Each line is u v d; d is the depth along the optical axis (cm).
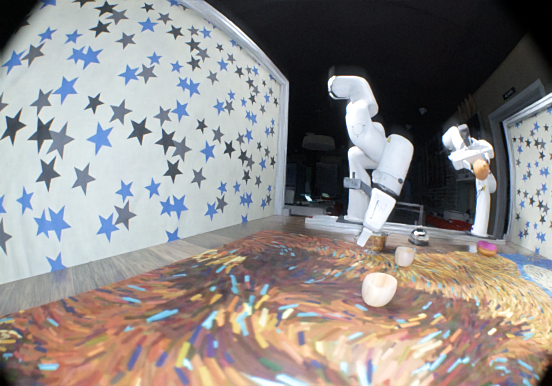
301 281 26.8
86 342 5.6
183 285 22.3
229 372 9.6
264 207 85.3
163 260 29.4
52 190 11.2
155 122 31.4
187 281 23.6
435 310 13.6
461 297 13.3
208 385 7.8
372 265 31.8
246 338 14.2
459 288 15.7
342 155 630.8
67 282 11.1
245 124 63.9
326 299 21.5
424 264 28.7
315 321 17.1
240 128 61.6
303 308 19.7
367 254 38.3
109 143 22.1
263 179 81.7
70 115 11.0
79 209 17.8
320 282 26.3
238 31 40.5
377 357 10.1
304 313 18.7
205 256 34.2
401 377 6.6
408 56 83.1
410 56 81.4
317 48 122.0
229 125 55.9
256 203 78.5
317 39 106.7
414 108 183.1
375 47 93.5
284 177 93.2
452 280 18.9
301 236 54.0
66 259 14.3
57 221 12.8
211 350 11.8
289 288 24.6
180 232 43.9
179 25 22.9
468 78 49.2
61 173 12.7
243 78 56.6
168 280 22.7
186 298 19.4
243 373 9.8
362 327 15.0
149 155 32.3
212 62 40.6
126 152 26.6
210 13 26.1
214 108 47.9
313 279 27.4
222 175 57.0
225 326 15.6
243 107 60.8
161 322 13.7
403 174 31.9
